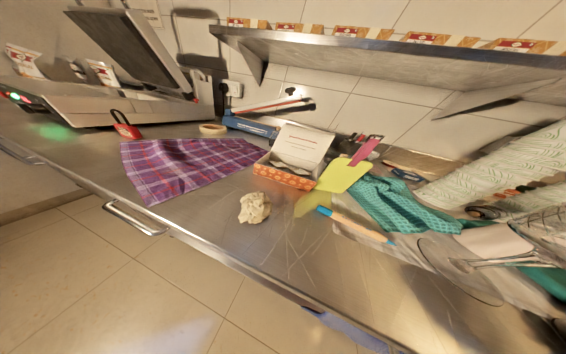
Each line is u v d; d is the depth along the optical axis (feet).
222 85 1.873
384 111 1.530
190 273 1.988
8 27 1.459
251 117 2.201
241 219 0.502
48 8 1.585
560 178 1.351
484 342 0.348
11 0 1.411
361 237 0.577
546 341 0.375
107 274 1.809
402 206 0.840
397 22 1.114
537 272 0.526
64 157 0.672
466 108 1.125
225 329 1.584
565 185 0.779
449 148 1.528
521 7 0.896
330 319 0.765
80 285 1.674
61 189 2.421
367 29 0.907
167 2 1.630
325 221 0.624
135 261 1.990
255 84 1.873
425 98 1.340
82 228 2.245
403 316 0.364
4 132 0.763
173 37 1.875
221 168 0.859
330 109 1.725
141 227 0.669
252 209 0.500
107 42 1.166
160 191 0.589
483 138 1.371
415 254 0.551
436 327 0.356
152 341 1.420
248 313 1.737
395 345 0.336
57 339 1.328
